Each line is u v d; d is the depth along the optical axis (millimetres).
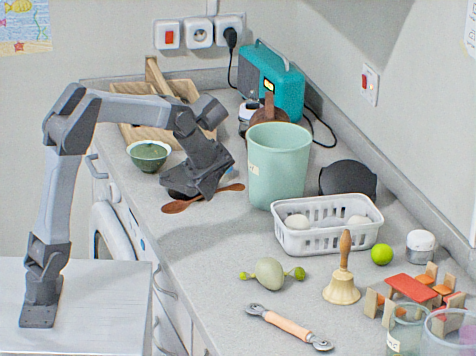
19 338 2557
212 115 2716
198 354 2770
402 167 3152
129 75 3582
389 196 3166
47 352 2521
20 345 2536
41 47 3456
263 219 3024
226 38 3576
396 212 3094
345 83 3417
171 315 2950
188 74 3633
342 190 3066
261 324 2631
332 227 2851
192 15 3569
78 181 3698
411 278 2724
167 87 3317
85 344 2553
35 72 3487
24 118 3542
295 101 3434
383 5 3131
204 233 2949
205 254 2866
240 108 3380
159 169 3220
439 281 2823
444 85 2886
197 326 2661
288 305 2701
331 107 3478
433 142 2975
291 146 3109
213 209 3053
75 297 2701
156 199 3080
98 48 3519
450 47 2836
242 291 2739
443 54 2871
